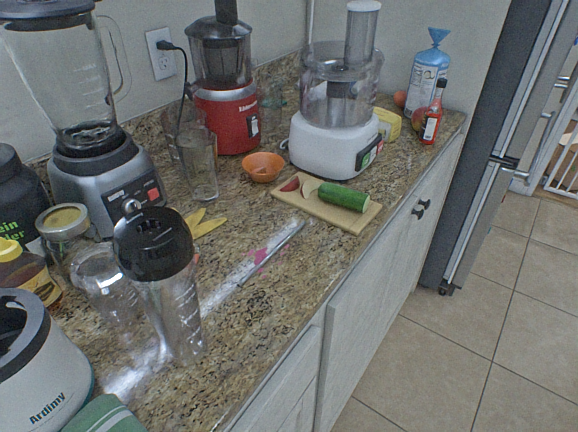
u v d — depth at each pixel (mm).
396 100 1245
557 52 1058
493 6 1049
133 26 857
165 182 904
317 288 658
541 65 1104
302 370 658
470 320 1697
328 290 665
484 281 1877
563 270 1942
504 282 1874
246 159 920
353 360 1090
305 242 748
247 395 527
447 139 1101
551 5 1022
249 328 594
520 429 1343
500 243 2093
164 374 534
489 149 1302
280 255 720
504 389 1455
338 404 1164
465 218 1518
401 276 1286
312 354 674
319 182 875
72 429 445
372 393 1436
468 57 1150
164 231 403
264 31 1226
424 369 1514
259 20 1188
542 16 1036
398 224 891
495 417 1374
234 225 786
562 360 1552
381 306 1178
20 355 384
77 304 625
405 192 893
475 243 1527
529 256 2017
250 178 905
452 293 1752
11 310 449
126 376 531
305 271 689
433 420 1363
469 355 1564
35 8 536
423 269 1756
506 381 1479
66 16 541
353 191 792
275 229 777
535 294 1817
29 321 412
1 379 377
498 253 2032
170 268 403
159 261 392
